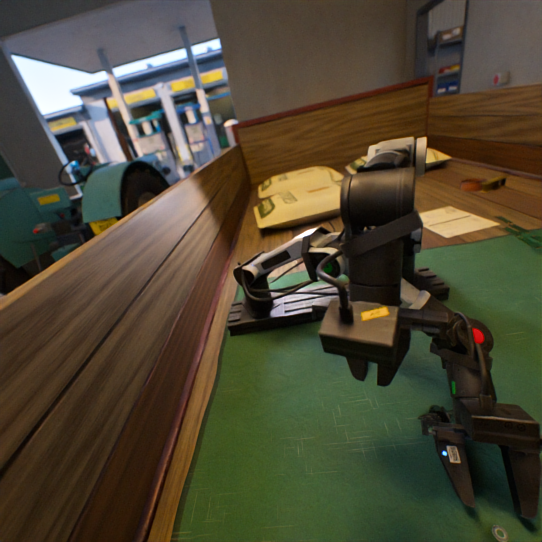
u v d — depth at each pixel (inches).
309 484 17.35
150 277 23.57
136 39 321.84
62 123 578.32
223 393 24.72
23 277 105.85
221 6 169.18
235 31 174.84
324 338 10.21
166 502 18.20
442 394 20.52
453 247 37.68
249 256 49.43
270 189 76.09
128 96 553.69
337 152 90.93
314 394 22.75
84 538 13.15
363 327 9.77
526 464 14.27
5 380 11.02
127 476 16.53
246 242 55.66
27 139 206.43
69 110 552.45
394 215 10.76
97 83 530.25
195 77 340.69
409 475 16.67
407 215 10.41
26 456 11.29
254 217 69.35
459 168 68.83
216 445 20.74
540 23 90.70
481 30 115.12
